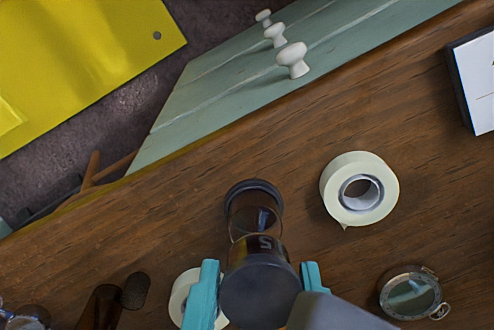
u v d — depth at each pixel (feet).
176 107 1.900
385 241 1.189
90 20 3.286
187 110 1.728
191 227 1.166
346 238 1.185
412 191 1.129
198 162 1.090
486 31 0.935
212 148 1.075
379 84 1.017
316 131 1.061
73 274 1.219
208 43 3.397
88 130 3.670
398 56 0.993
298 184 1.118
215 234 1.176
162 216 1.151
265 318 0.826
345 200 1.097
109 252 1.193
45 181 3.853
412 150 1.084
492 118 0.995
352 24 1.596
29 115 3.570
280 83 1.367
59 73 3.438
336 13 1.882
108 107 3.592
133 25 3.300
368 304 1.274
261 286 0.797
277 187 1.121
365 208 1.076
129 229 1.165
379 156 1.089
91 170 3.335
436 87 1.023
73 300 1.254
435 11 1.189
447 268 1.225
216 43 3.398
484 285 1.247
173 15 3.315
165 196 1.127
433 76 1.013
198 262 1.211
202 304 0.754
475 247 1.198
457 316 1.290
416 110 1.044
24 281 1.225
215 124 1.337
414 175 1.111
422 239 1.187
